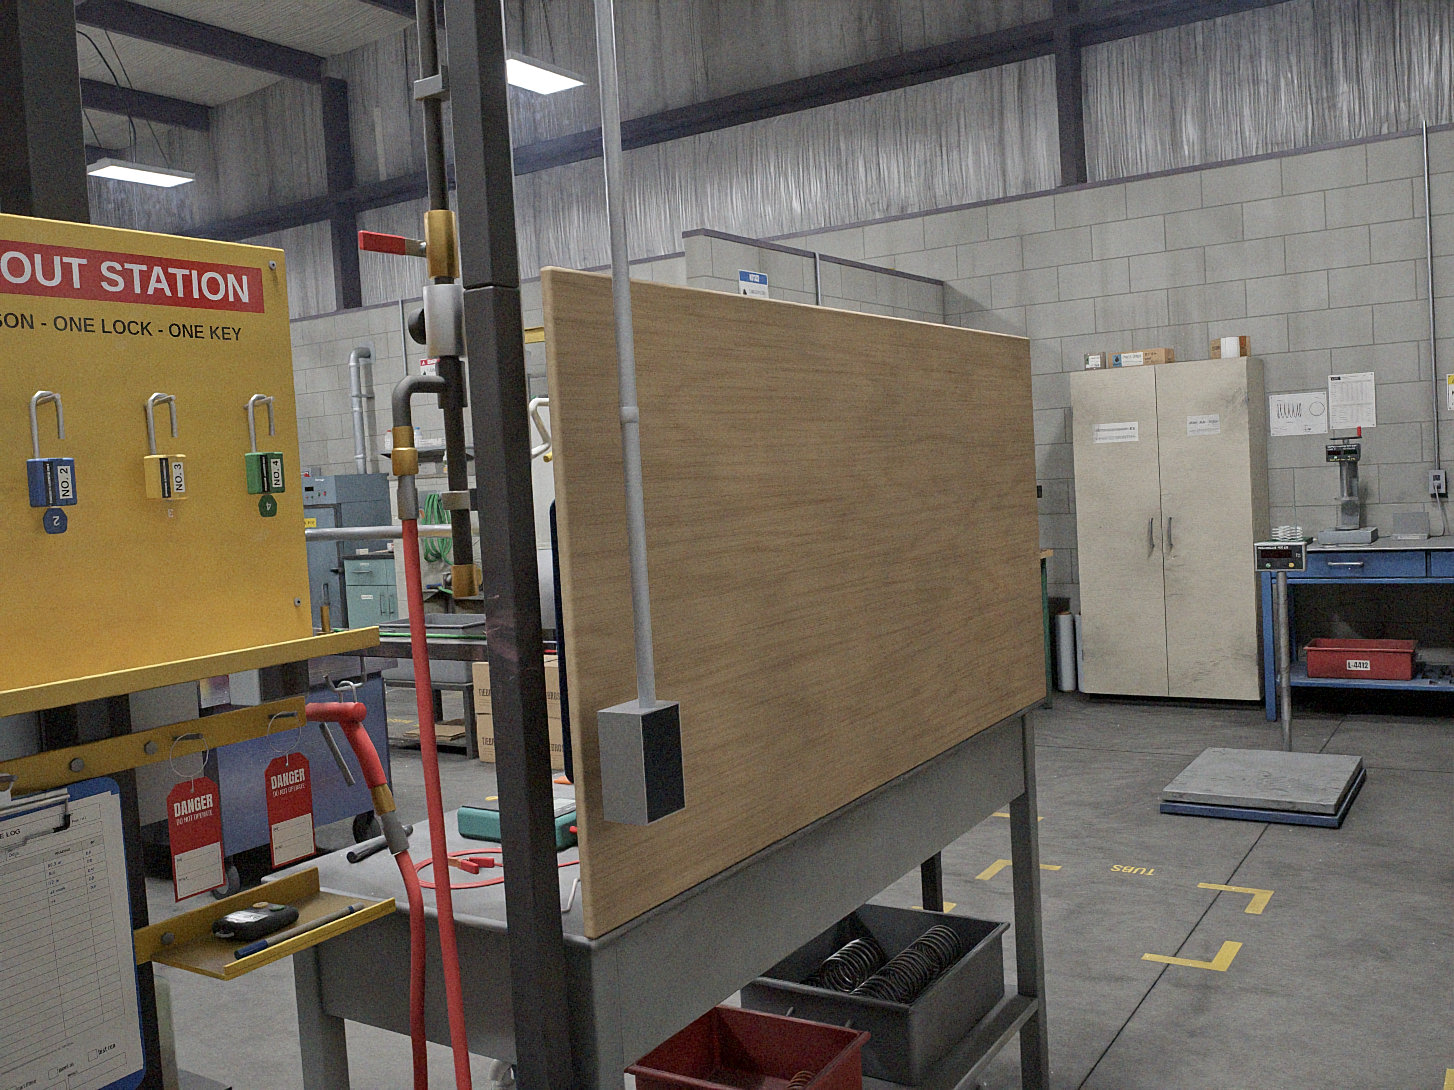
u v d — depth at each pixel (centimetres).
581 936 140.8
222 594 139.1
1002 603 241.6
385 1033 332.5
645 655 132.8
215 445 138.8
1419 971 331.4
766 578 170.6
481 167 133.2
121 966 127.5
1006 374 246.0
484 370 135.0
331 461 1086.4
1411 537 627.0
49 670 122.9
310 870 149.3
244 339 142.1
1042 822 486.6
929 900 279.0
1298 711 652.9
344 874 168.5
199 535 136.9
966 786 233.0
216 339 139.1
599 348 142.1
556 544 140.4
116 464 129.1
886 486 201.4
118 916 127.4
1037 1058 260.9
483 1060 313.7
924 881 279.3
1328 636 679.2
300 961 169.7
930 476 215.4
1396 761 542.6
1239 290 690.4
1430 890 388.9
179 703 143.6
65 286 125.0
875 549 197.7
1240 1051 294.5
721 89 876.8
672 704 134.9
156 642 132.4
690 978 159.2
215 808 136.4
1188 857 434.9
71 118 128.0
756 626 168.2
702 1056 233.2
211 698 433.6
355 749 147.6
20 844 118.7
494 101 134.4
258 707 143.9
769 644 170.9
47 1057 120.9
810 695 179.8
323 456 1091.4
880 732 197.7
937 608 216.6
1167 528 674.2
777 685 172.4
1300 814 461.3
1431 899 381.5
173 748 134.9
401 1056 318.5
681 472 154.8
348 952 165.4
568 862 166.8
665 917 155.1
